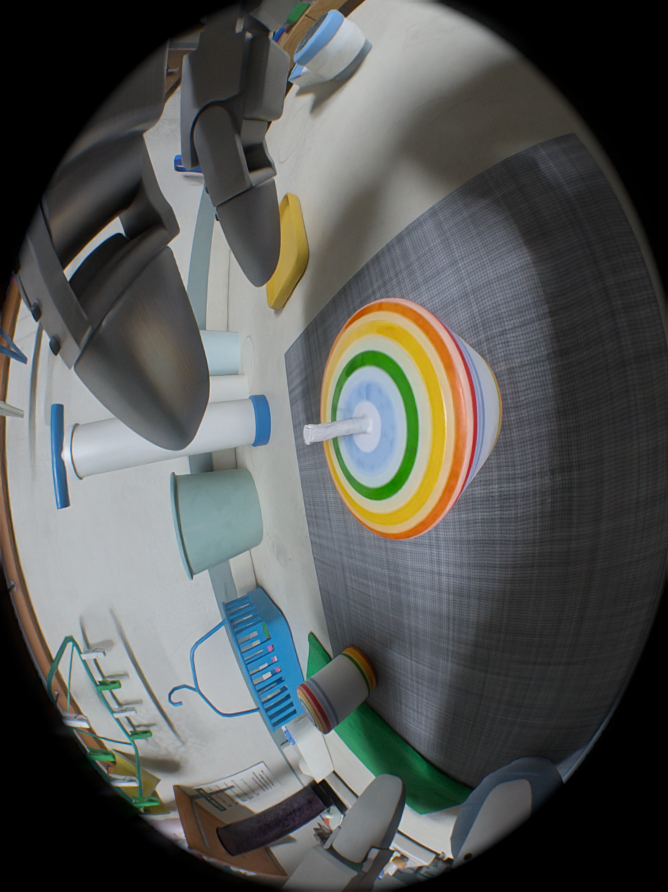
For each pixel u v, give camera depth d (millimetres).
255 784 276
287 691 249
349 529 141
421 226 77
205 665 313
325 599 177
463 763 59
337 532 152
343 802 227
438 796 63
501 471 65
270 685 325
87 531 190
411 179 75
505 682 54
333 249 128
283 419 207
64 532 145
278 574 278
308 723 270
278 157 188
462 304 70
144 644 232
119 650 184
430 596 93
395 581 112
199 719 262
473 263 63
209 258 379
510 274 52
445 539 87
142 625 240
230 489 279
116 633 191
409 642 105
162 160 240
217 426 197
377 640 127
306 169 142
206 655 321
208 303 368
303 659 259
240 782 251
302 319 165
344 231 118
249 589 394
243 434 218
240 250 57
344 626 158
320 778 242
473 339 69
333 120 105
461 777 56
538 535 52
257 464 288
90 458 105
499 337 61
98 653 130
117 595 215
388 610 117
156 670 233
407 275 88
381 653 125
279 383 208
